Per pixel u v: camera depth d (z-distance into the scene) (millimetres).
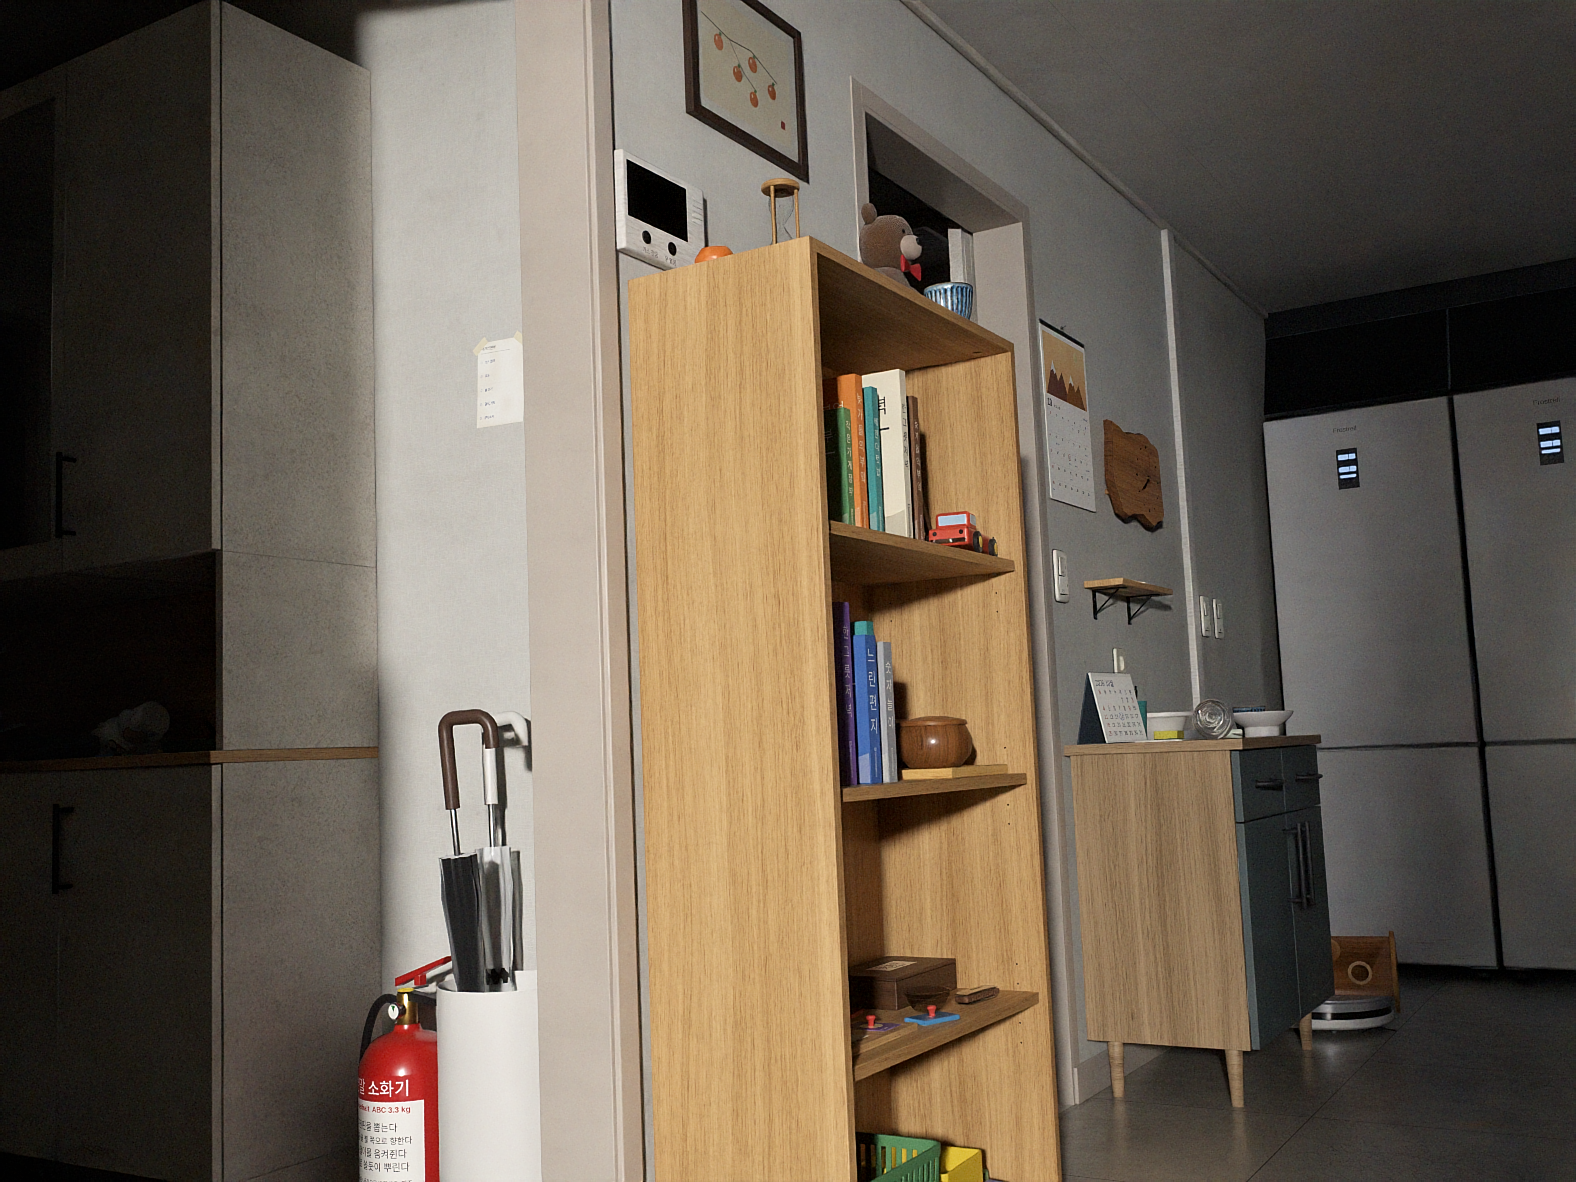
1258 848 3367
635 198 2206
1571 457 4727
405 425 2691
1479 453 4867
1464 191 4406
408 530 2669
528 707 2496
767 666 2011
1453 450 4936
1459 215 4612
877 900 2642
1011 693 2554
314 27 2892
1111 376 4049
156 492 2490
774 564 2016
